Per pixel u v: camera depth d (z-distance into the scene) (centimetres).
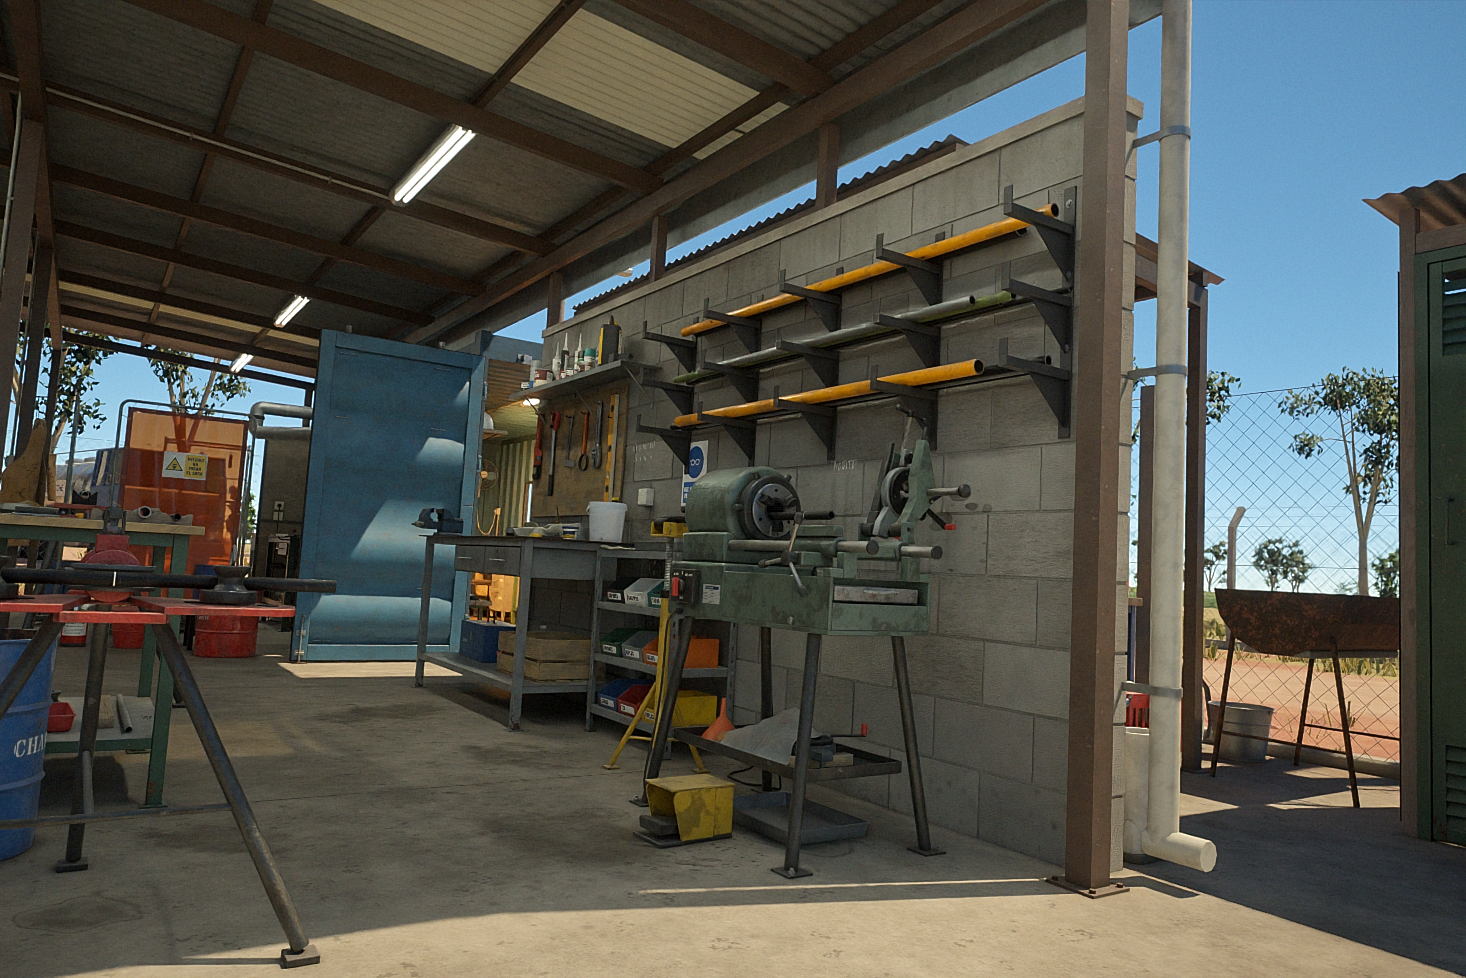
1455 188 337.9
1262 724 467.2
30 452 680.0
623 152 507.9
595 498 539.3
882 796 335.1
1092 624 259.1
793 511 321.9
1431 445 339.7
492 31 407.8
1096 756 255.5
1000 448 306.9
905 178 353.7
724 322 429.0
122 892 214.2
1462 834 321.6
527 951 194.4
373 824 278.2
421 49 428.7
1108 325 266.2
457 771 352.0
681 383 476.3
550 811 303.4
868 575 351.4
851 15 369.3
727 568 305.6
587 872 245.9
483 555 490.2
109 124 543.0
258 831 185.3
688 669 402.9
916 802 282.1
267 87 478.1
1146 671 545.4
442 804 304.6
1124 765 276.7
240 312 901.4
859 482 360.5
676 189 488.9
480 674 479.2
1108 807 257.5
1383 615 404.3
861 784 344.3
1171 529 270.7
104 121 499.3
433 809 298.1
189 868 232.3
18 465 673.5
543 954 193.4
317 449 661.9
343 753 371.9
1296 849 308.0
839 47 385.9
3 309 467.6
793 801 258.2
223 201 642.2
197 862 236.9
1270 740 405.5
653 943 202.2
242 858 241.8
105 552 191.3
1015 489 300.1
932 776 316.9
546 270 623.9
